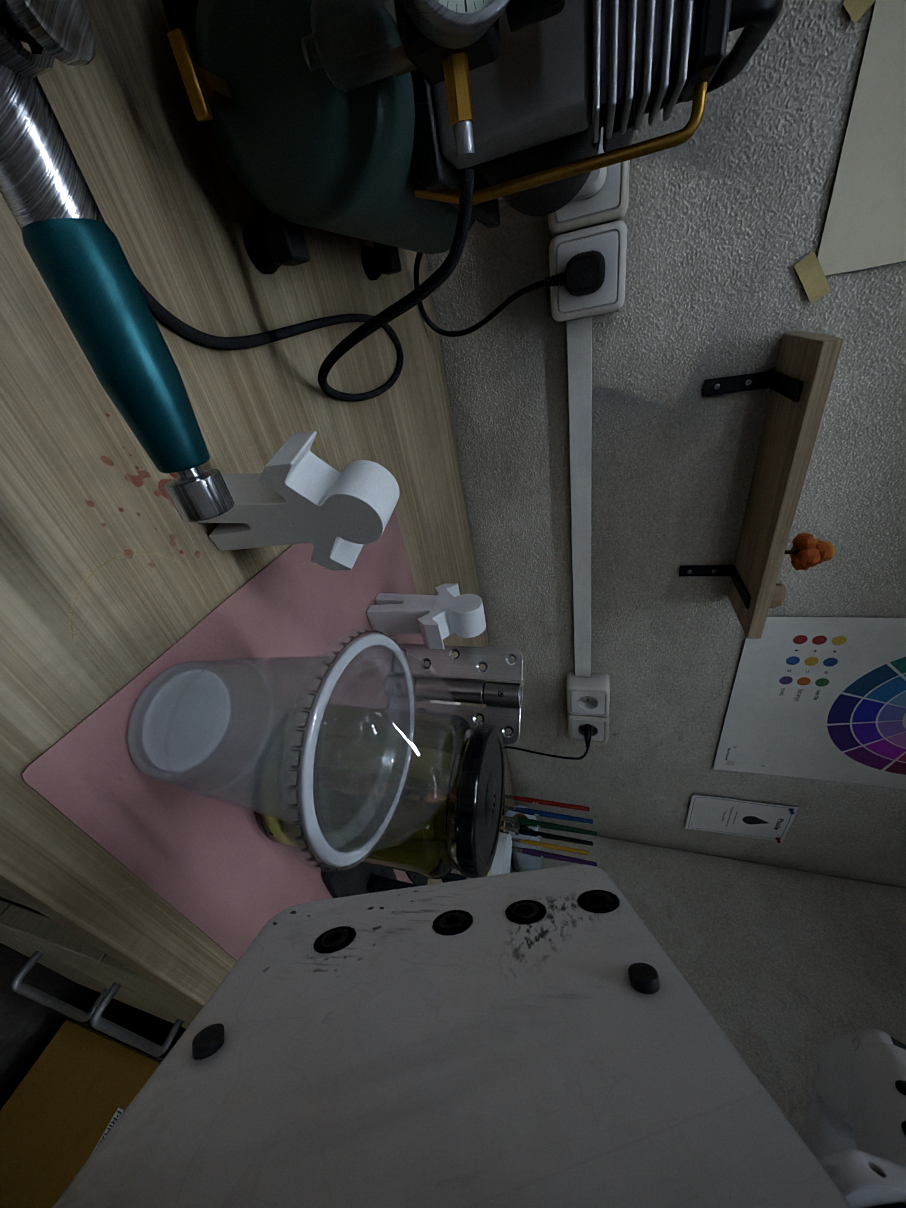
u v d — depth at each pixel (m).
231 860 0.253
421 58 0.170
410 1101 0.051
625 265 0.480
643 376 0.570
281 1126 0.050
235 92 0.197
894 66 0.385
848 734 0.800
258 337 0.266
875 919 0.962
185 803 0.224
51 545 0.169
